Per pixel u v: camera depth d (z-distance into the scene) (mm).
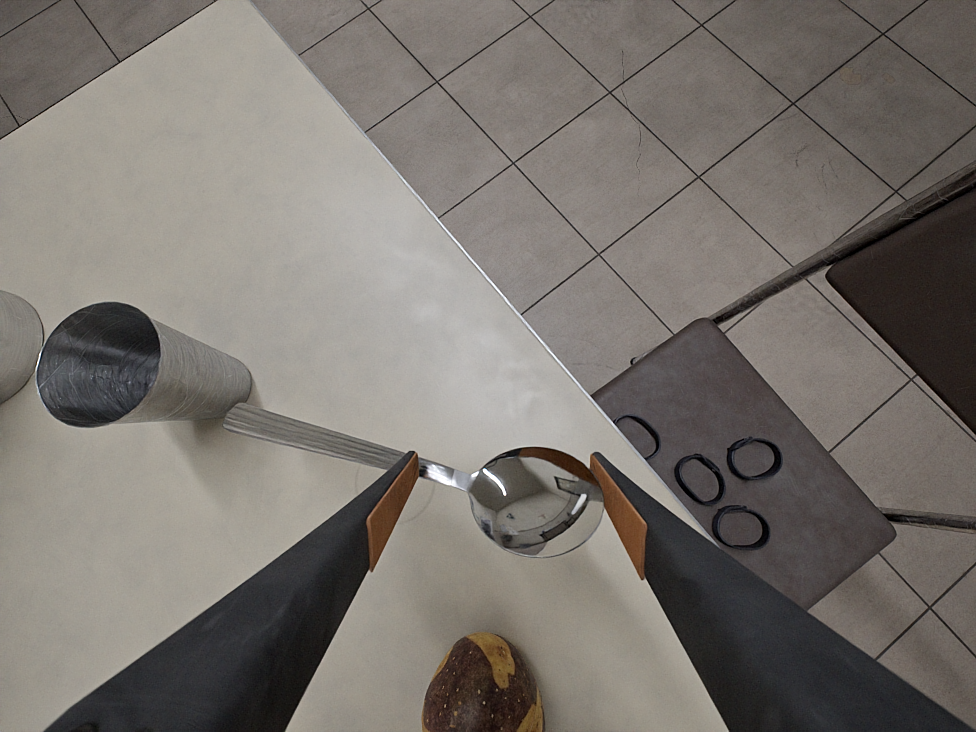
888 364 1022
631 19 1259
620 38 1247
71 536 295
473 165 1186
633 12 1264
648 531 102
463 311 314
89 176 354
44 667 278
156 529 293
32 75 1327
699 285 1084
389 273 323
